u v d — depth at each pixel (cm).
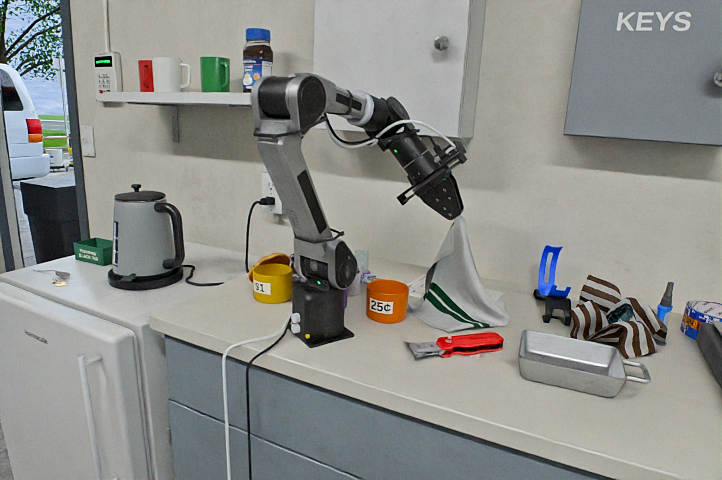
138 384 92.0
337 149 124.1
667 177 91.9
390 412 65.8
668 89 81.2
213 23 133.2
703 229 90.9
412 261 121.5
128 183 164.5
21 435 112.7
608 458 52.0
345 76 102.3
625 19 81.7
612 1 82.0
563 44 95.1
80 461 101.1
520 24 97.9
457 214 83.6
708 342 73.7
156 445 98.3
